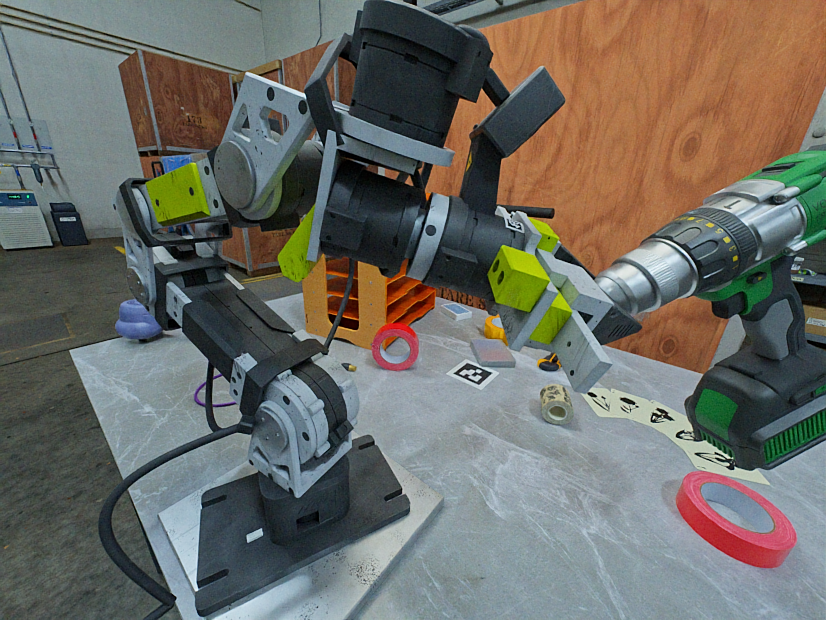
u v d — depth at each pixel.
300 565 0.310
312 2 5.635
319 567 0.313
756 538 0.342
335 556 0.323
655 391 0.643
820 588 0.326
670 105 0.752
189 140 5.100
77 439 1.385
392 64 0.149
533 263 0.167
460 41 0.147
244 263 3.755
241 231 3.600
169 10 5.552
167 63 4.678
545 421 0.546
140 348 0.719
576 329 0.157
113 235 5.726
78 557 0.963
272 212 0.222
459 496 0.407
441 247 0.187
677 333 0.852
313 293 0.775
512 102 0.172
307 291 0.783
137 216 0.296
